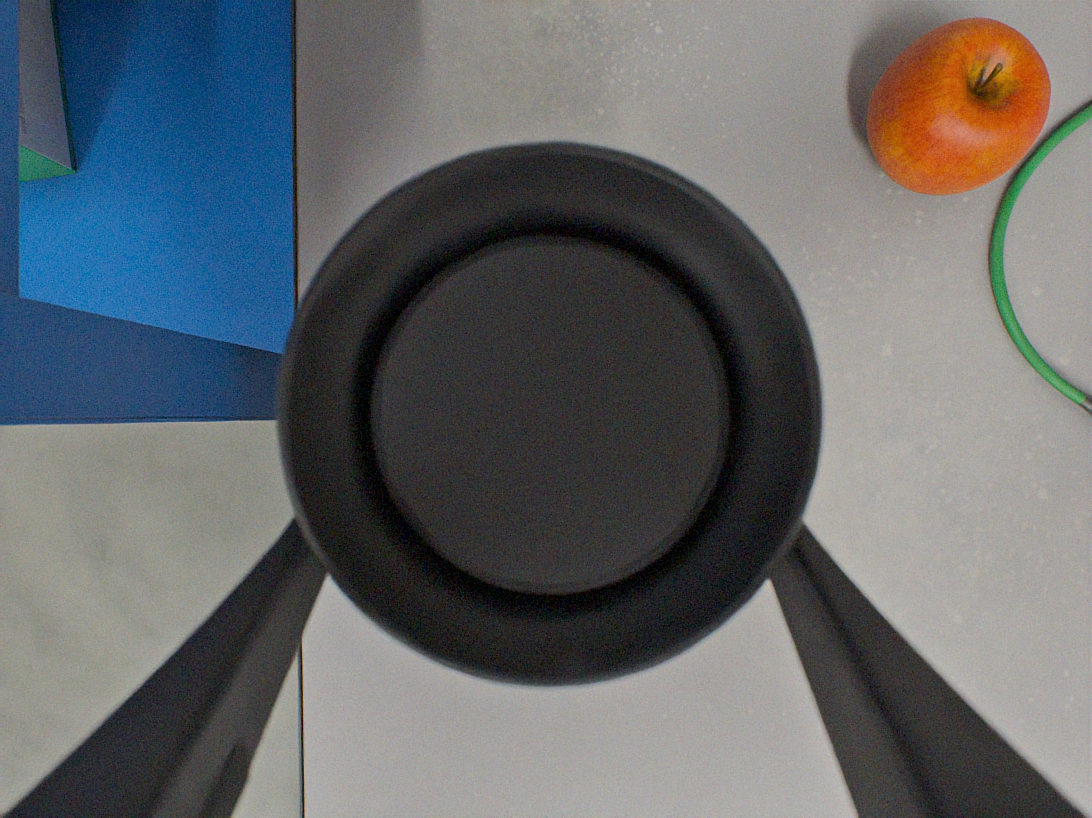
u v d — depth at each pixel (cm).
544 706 32.7
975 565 32.6
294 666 122.9
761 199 32.7
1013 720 32.5
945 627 32.6
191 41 43.1
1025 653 32.5
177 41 43.1
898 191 32.7
